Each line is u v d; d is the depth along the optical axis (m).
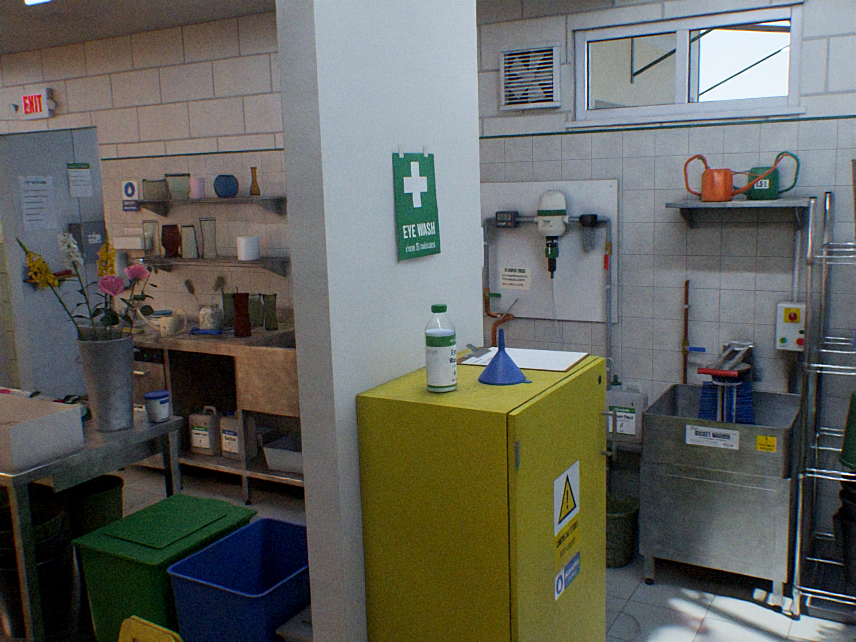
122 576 2.599
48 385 6.864
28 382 6.595
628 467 4.150
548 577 1.971
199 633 2.470
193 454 4.885
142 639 2.193
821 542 3.619
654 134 3.834
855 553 3.195
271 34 4.820
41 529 2.842
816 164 3.523
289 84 1.803
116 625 2.667
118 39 5.431
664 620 3.300
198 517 2.820
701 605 3.404
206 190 5.248
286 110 1.818
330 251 1.836
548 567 1.968
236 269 5.227
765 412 3.724
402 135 2.065
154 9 4.650
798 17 3.516
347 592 1.965
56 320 6.896
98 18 4.847
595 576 2.280
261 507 4.582
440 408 1.837
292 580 2.439
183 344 4.640
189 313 5.491
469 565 1.864
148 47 5.310
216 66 5.061
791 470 3.221
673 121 3.776
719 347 3.840
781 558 3.272
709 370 3.343
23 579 2.670
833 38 3.426
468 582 1.872
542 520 1.918
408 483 1.912
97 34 5.352
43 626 2.723
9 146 6.460
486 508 1.819
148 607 2.565
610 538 3.706
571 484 2.073
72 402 3.227
